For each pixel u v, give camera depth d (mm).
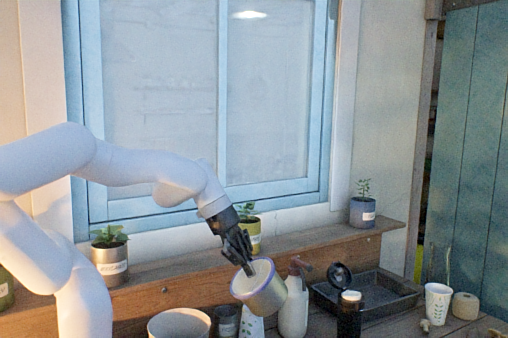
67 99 1044
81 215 1107
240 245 984
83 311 768
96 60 1075
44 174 684
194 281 1276
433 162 1780
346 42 1489
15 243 713
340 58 1485
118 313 1160
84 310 768
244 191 1385
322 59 1476
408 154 1787
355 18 1494
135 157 842
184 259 1227
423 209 4316
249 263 993
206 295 1307
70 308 766
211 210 970
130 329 1187
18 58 966
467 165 1629
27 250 723
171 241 1249
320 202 1568
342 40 1477
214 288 1319
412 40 1686
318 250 1541
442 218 1751
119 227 1077
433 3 1663
